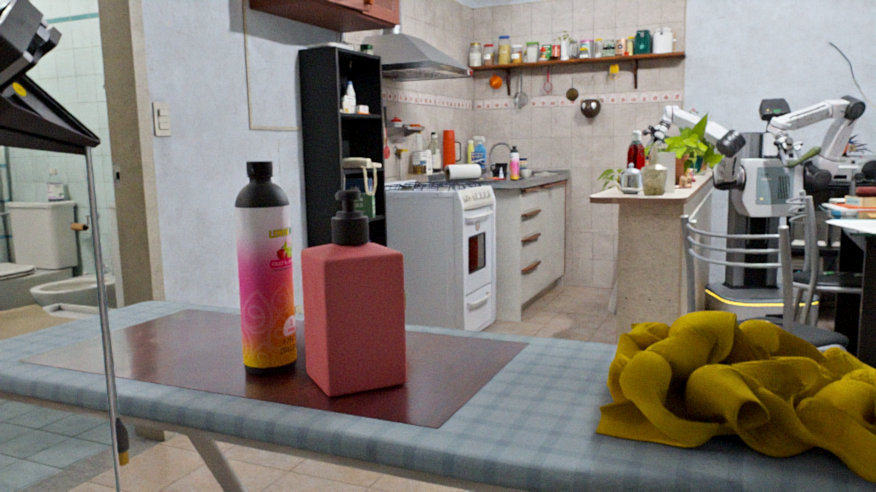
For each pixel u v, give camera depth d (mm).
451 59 3923
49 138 480
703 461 481
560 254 5095
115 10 2395
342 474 2304
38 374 701
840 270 3343
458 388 634
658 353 546
